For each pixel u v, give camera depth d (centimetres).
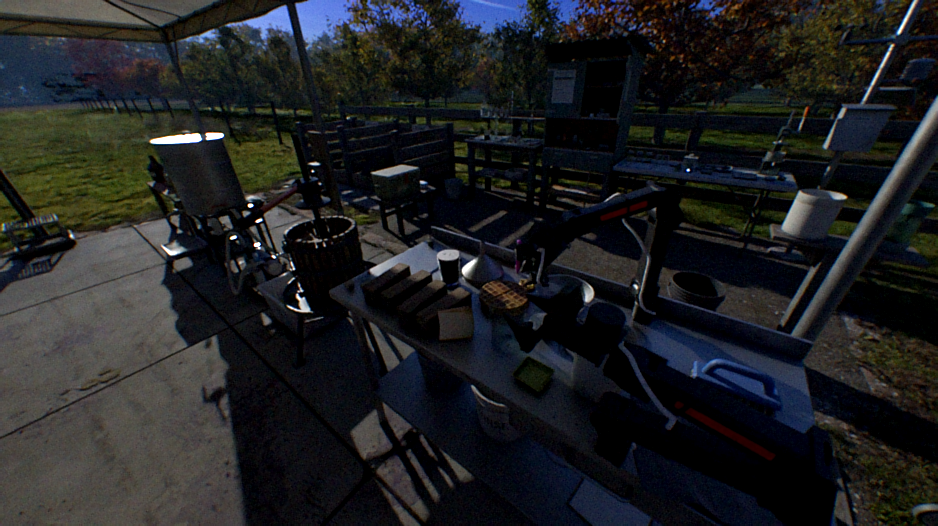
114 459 152.2
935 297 245.5
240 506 133.8
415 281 114.2
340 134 514.2
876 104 239.6
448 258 116.5
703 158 352.3
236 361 205.4
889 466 141.0
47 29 308.9
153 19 350.4
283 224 410.8
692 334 97.2
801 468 41.5
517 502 109.4
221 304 260.4
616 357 57.0
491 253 142.7
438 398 146.3
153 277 300.9
